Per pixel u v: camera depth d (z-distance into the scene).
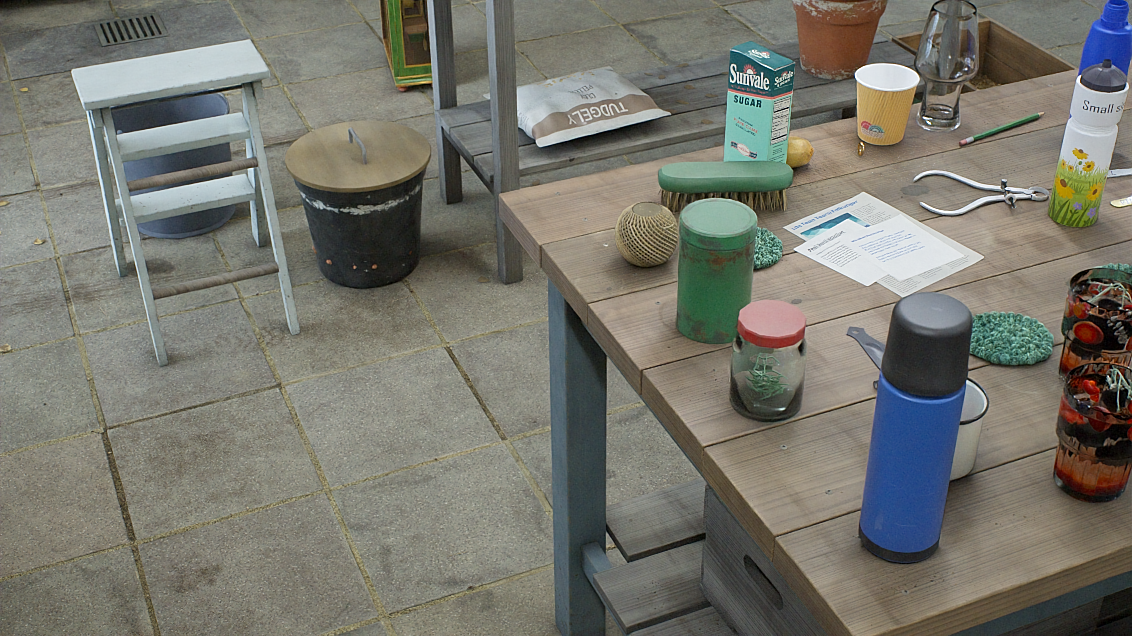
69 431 2.844
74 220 3.530
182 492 2.690
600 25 4.498
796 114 3.407
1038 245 1.851
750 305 1.542
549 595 2.459
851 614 1.320
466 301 3.216
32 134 3.916
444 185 3.546
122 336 3.114
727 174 1.912
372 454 2.776
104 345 3.087
